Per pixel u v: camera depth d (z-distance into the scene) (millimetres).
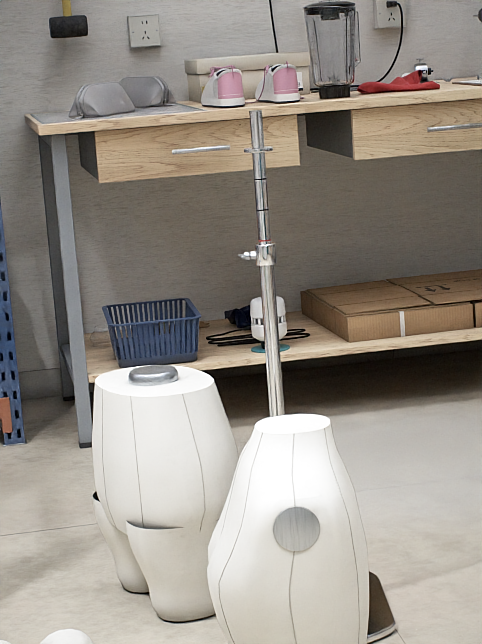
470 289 4304
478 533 3106
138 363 3989
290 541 2137
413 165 4656
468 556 2980
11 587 2997
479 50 4635
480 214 4717
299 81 4314
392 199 4661
